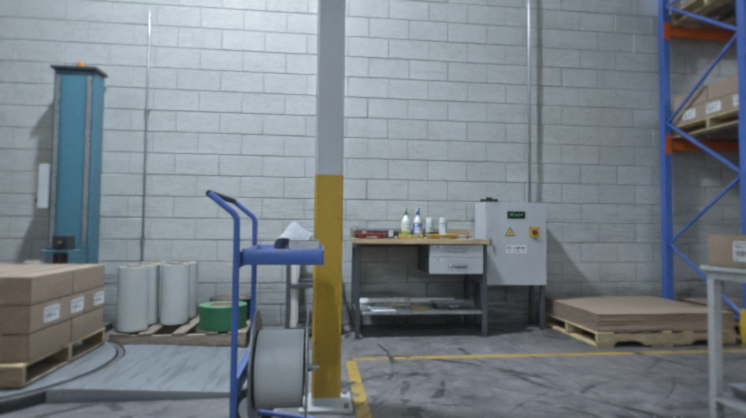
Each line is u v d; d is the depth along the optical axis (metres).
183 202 4.636
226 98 4.725
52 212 4.218
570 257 5.078
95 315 3.411
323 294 2.559
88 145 4.276
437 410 2.547
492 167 5.017
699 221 5.271
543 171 5.087
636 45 5.267
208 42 4.727
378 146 4.884
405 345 3.956
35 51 4.535
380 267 4.836
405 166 4.909
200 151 4.675
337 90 2.614
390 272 4.846
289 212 4.751
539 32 5.141
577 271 5.081
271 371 1.876
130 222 4.572
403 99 4.940
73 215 4.251
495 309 4.958
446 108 4.985
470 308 4.460
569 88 5.156
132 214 4.577
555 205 5.083
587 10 5.216
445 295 4.903
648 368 3.366
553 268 5.051
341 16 2.633
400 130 4.919
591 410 2.570
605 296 5.014
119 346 3.557
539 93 5.112
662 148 5.131
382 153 4.886
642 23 5.288
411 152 4.922
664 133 5.105
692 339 4.035
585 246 5.103
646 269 5.174
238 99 4.738
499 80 5.066
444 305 4.449
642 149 5.227
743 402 2.194
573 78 5.165
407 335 4.327
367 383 2.978
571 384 3.000
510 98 5.071
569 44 5.176
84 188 4.257
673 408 2.611
